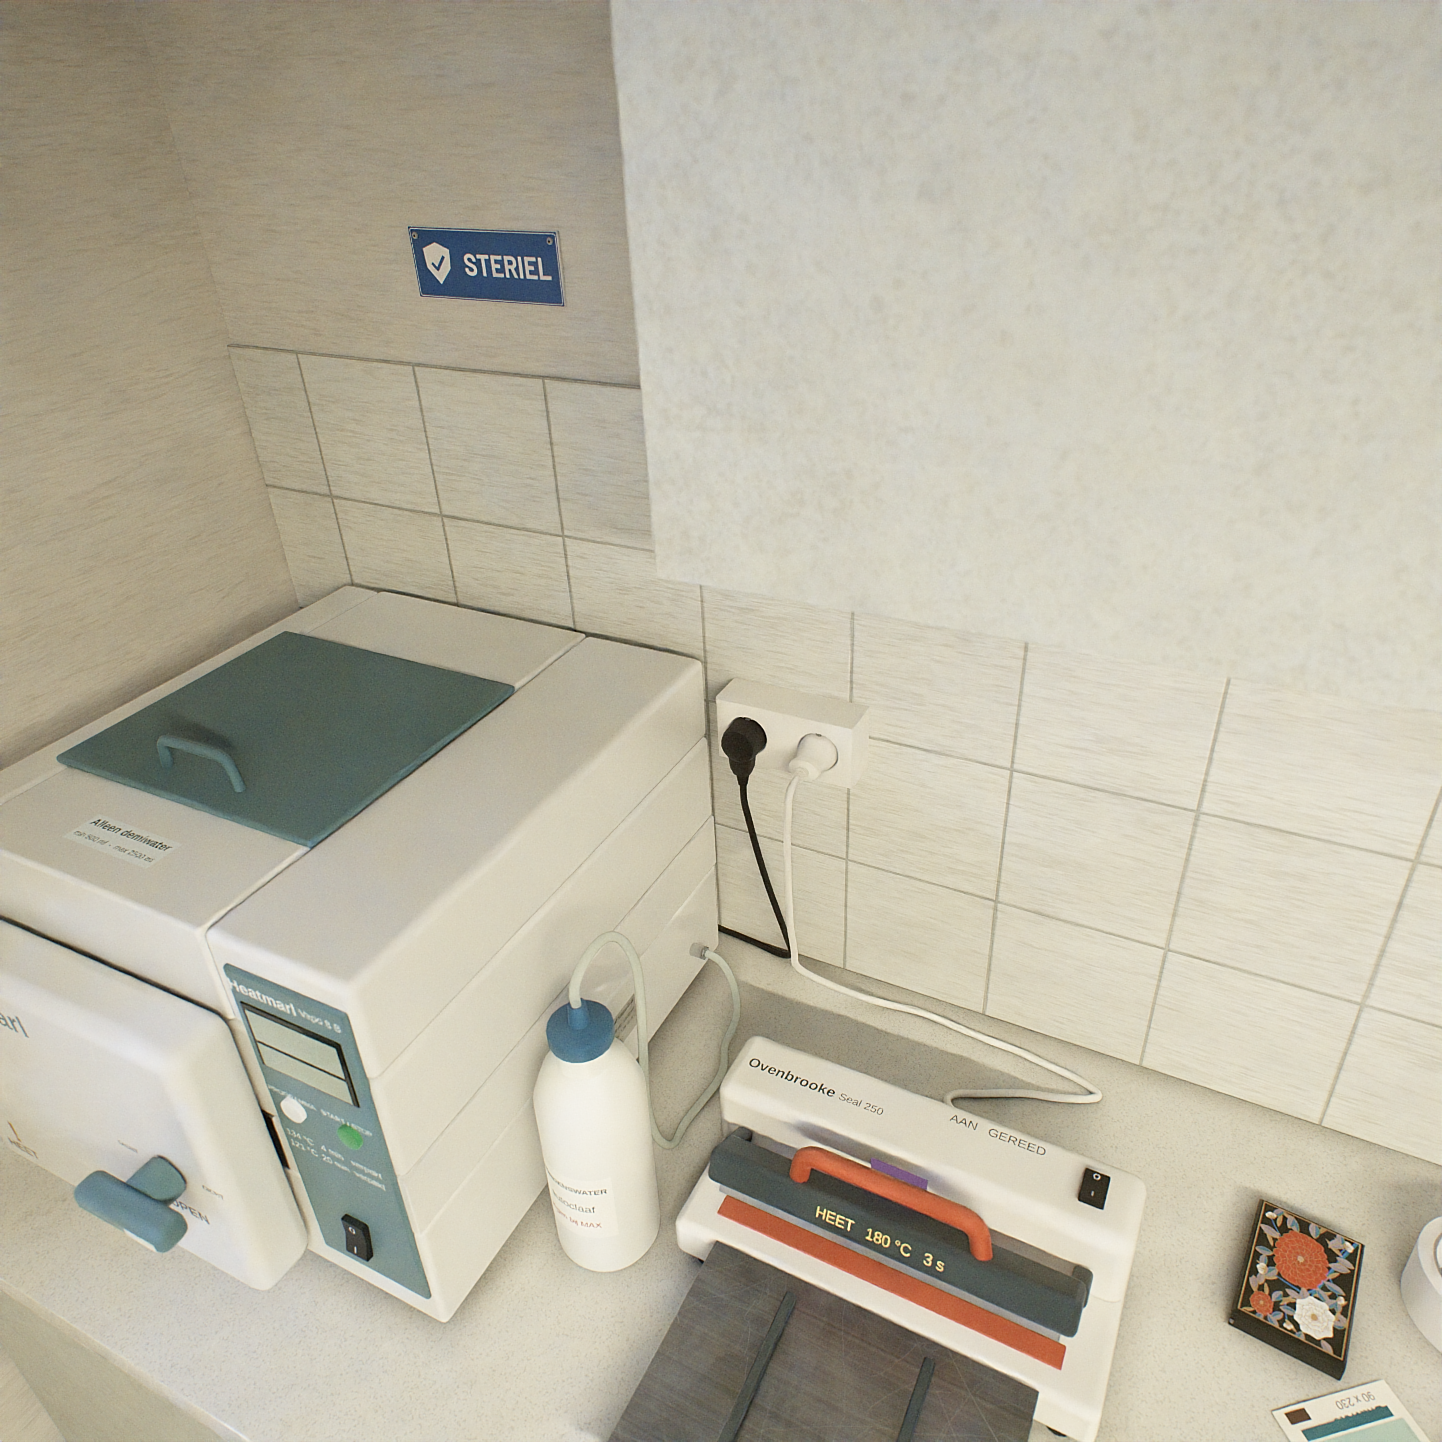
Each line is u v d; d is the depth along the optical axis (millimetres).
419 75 901
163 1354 857
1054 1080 1037
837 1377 770
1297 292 414
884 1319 803
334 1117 747
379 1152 741
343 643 1059
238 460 1186
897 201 463
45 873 779
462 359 1021
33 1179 997
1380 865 842
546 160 885
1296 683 484
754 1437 740
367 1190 781
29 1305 917
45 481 1010
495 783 843
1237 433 446
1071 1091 1026
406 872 755
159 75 1024
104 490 1061
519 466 1041
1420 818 811
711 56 470
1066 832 957
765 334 519
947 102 437
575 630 1111
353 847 782
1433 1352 820
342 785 834
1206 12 387
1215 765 863
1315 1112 980
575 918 890
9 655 1014
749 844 1145
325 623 1099
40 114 946
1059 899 995
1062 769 928
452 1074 780
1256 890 900
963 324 475
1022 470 493
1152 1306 854
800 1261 844
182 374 1108
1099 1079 1036
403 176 955
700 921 1125
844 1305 813
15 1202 978
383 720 914
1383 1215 912
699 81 477
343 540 1207
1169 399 451
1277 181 401
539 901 835
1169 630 498
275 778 846
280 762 865
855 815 1058
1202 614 488
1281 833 866
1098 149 421
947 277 468
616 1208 852
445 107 904
